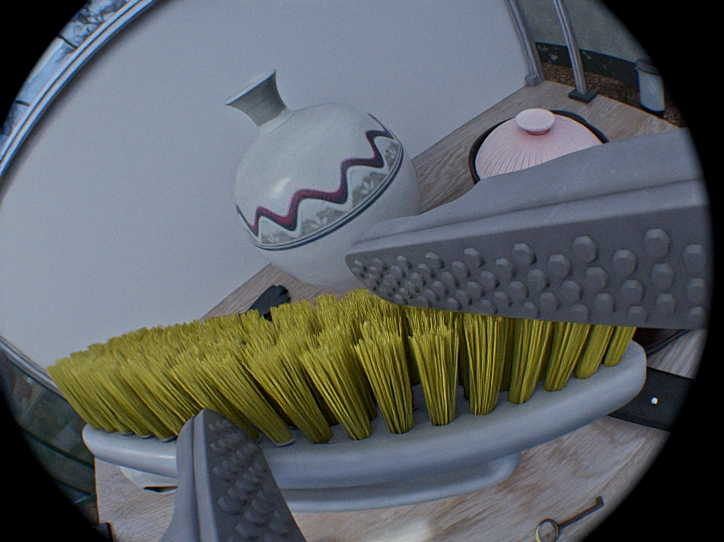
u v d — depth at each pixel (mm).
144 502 417
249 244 660
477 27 565
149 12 342
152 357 74
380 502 83
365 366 59
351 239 359
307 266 385
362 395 72
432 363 56
